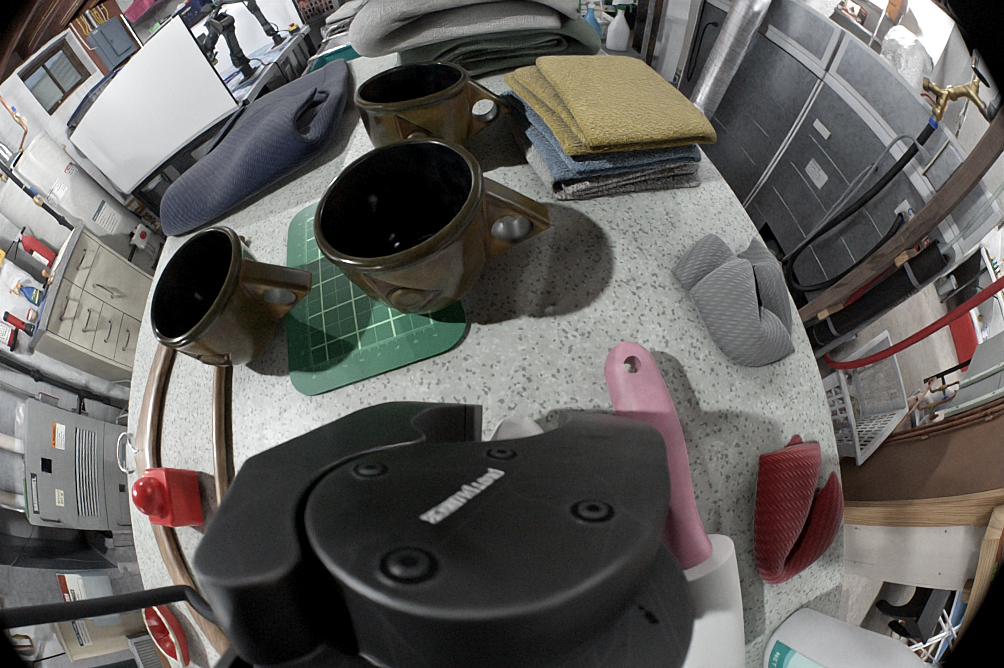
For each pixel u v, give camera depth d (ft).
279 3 3.886
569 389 0.596
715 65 2.219
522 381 0.612
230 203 0.883
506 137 0.870
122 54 2.461
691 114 0.595
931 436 0.958
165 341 0.438
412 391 0.629
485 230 0.531
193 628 0.415
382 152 0.526
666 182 0.739
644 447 0.182
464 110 0.682
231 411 0.656
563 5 0.721
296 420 0.631
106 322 2.733
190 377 0.710
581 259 0.691
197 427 0.650
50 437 1.359
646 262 0.672
